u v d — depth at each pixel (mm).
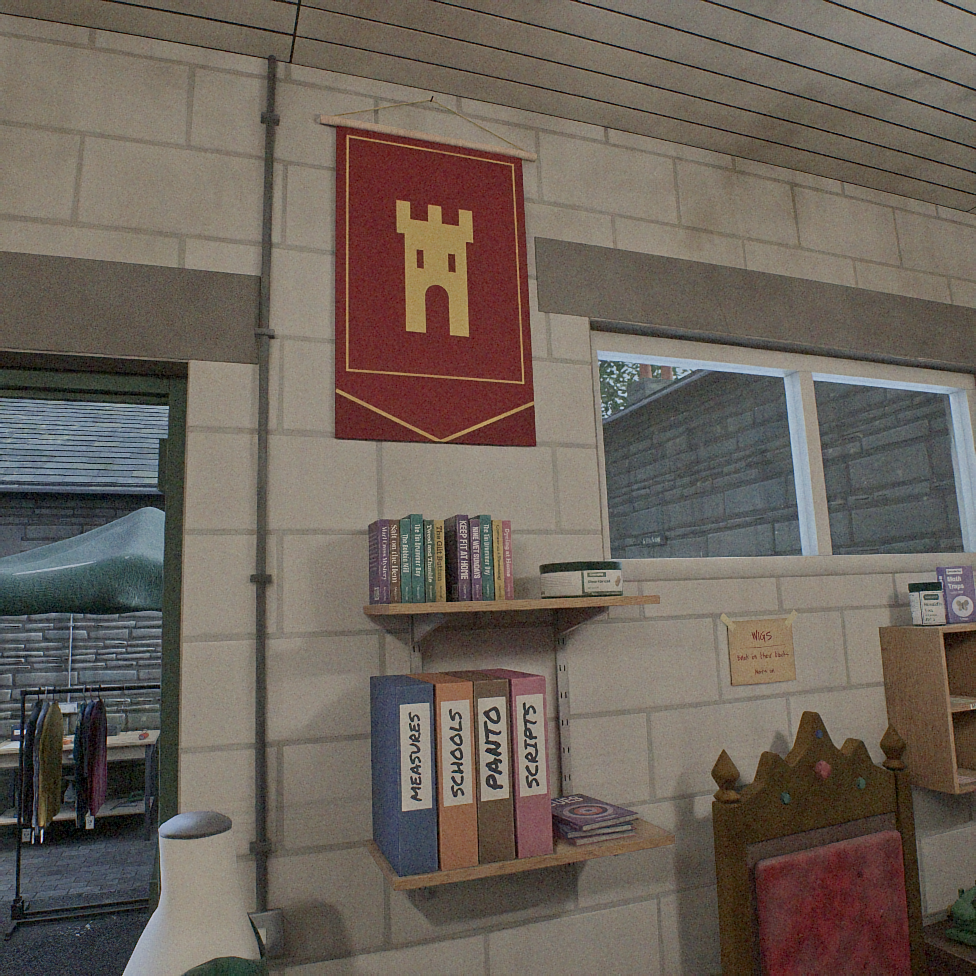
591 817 1518
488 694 1439
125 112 1641
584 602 1527
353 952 1517
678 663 1891
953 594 2137
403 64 1817
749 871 1712
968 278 2547
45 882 4978
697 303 2099
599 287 1993
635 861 1762
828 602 2089
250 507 1596
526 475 1831
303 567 1613
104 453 7590
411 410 1742
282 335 1683
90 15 1605
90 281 1554
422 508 1726
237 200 1696
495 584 1605
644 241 2076
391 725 1402
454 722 1403
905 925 1816
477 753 1412
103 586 2974
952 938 1910
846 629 2096
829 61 1838
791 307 2221
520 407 1841
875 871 1806
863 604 2134
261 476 1592
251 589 1569
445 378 1785
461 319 1825
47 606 2882
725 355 2188
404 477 1724
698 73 1879
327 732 1574
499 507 1793
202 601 1532
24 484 6475
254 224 1701
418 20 1676
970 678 2079
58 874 5142
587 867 1719
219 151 1703
